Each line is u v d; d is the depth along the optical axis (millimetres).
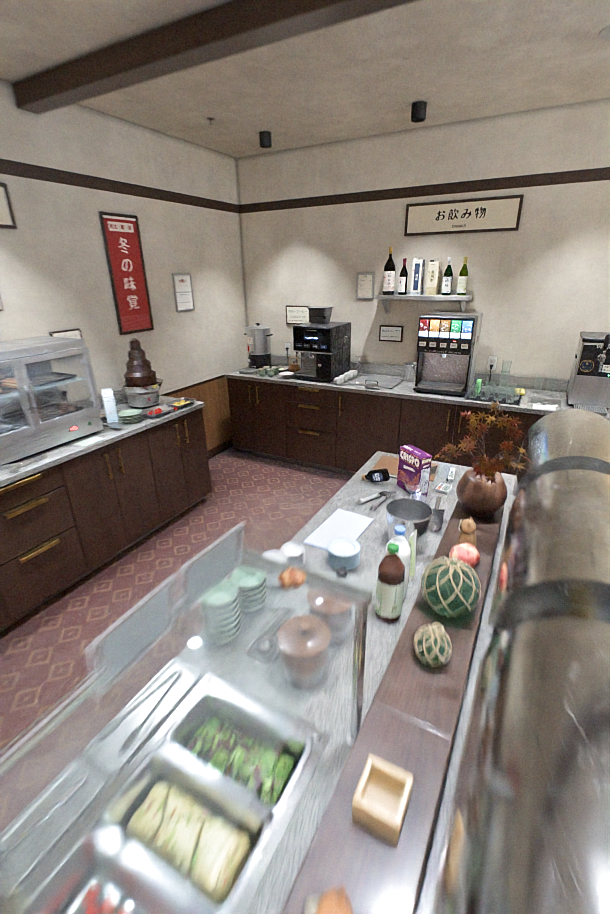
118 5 1772
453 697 976
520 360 3644
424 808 773
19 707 1993
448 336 3329
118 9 1799
